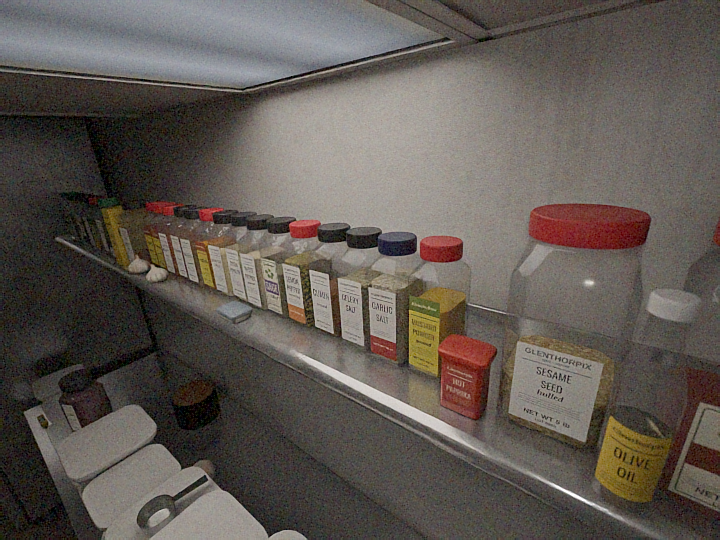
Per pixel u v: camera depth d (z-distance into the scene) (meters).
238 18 0.381
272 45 0.487
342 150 0.730
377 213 0.722
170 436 1.351
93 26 0.379
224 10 0.357
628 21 0.404
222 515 0.616
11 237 1.445
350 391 0.474
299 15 0.382
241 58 0.545
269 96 0.818
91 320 1.724
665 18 0.385
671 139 0.412
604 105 0.441
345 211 0.777
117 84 0.653
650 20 0.393
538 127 0.494
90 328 1.726
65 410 0.984
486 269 0.608
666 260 0.449
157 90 0.765
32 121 1.433
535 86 0.481
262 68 0.620
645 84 0.412
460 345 0.404
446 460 0.816
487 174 0.558
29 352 1.557
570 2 0.393
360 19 0.405
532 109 0.492
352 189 0.745
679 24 0.380
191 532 0.591
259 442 1.300
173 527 0.601
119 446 0.910
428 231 0.659
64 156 1.533
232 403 1.510
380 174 0.688
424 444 0.847
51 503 1.727
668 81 0.399
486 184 0.564
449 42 0.496
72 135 1.541
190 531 0.593
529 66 0.478
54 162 1.510
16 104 0.838
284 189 0.887
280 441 1.299
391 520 1.006
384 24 0.427
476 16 0.422
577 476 0.328
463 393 0.397
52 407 1.338
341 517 1.021
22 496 1.630
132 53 0.486
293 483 1.134
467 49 0.521
